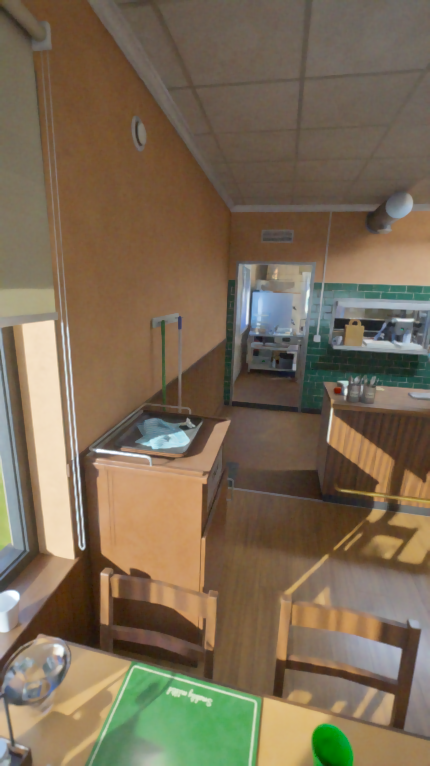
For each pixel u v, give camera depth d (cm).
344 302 454.4
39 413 133.6
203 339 366.7
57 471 138.8
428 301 446.9
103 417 166.0
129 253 178.7
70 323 133.8
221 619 188.9
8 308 98.1
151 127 192.3
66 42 117.9
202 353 367.6
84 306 142.3
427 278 441.2
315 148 268.0
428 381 471.1
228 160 299.4
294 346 746.0
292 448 397.9
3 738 75.0
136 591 109.9
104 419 167.1
